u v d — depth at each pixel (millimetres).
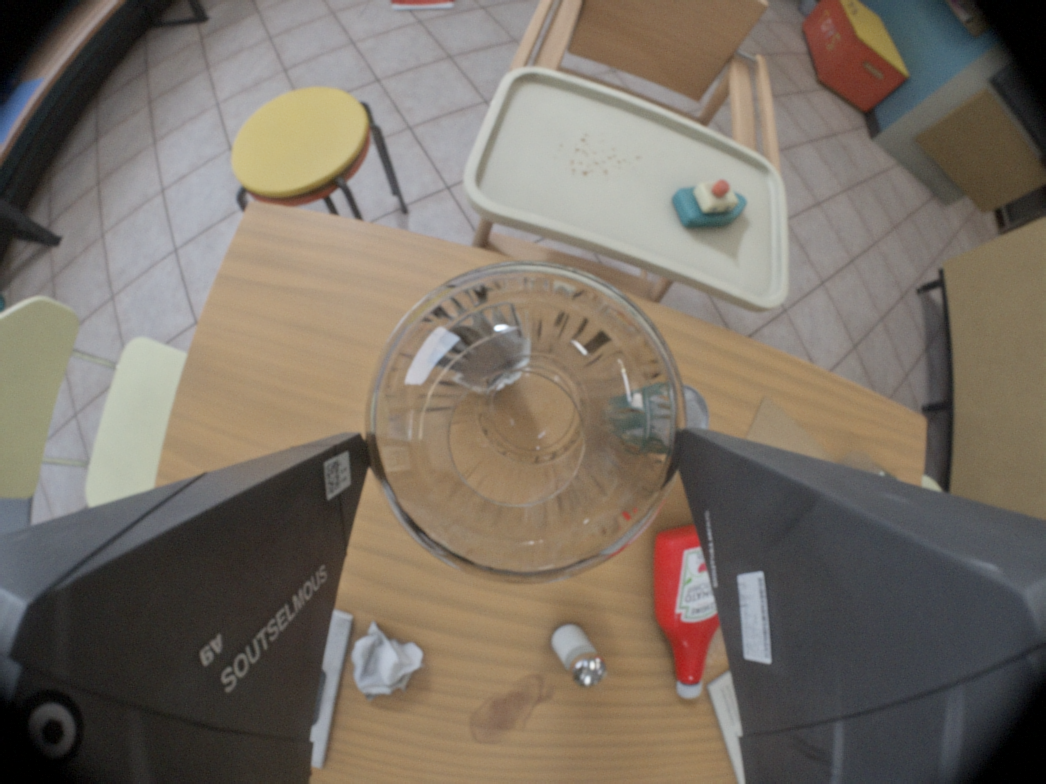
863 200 1591
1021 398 909
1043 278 814
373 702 362
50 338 449
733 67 575
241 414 385
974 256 1173
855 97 1654
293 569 66
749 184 507
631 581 421
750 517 69
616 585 418
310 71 1243
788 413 479
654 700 404
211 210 1119
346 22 1301
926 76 1220
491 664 387
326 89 716
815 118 1633
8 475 388
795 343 1366
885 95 1525
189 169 1122
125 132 1093
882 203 1626
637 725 396
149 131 1112
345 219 430
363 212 1194
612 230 458
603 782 379
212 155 1142
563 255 921
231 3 1247
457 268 440
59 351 474
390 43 1309
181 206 1103
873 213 1591
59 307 454
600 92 477
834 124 1662
